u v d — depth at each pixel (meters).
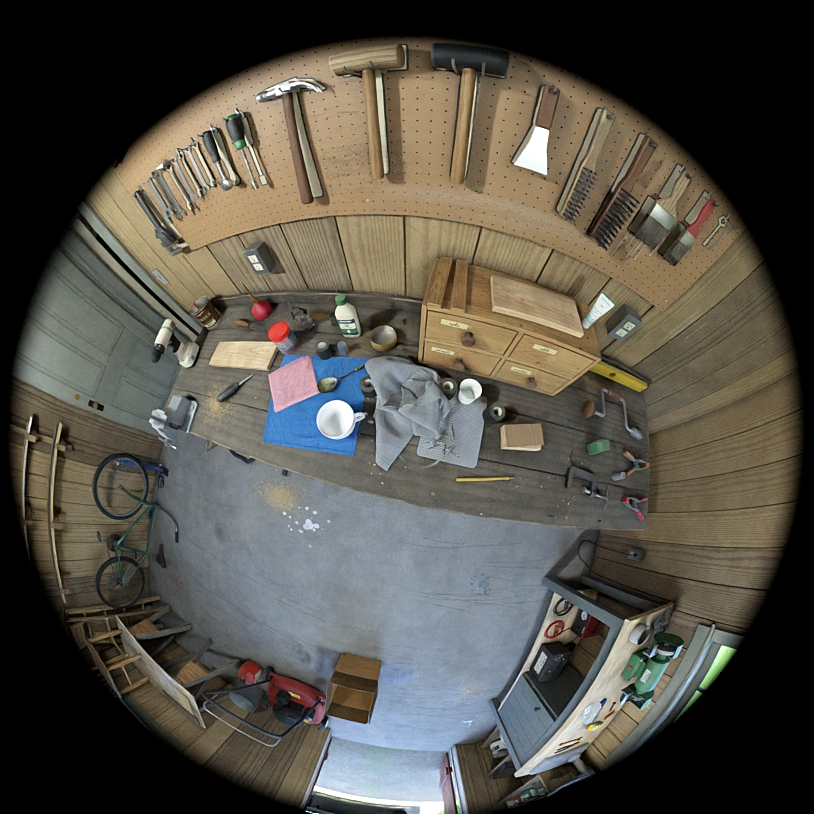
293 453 0.625
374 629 1.205
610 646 0.470
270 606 1.226
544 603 1.211
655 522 0.819
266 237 0.478
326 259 0.578
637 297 0.370
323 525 1.407
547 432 0.631
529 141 0.138
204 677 0.608
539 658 0.893
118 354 0.811
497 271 0.487
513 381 0.655
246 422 0.652
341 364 0.694
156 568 1.208
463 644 1.155
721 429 0.444
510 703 0.757
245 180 0.253
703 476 0.538
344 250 0.540
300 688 0.910
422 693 1.016
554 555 1.311
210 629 1.096
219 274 0.620
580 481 0.589
